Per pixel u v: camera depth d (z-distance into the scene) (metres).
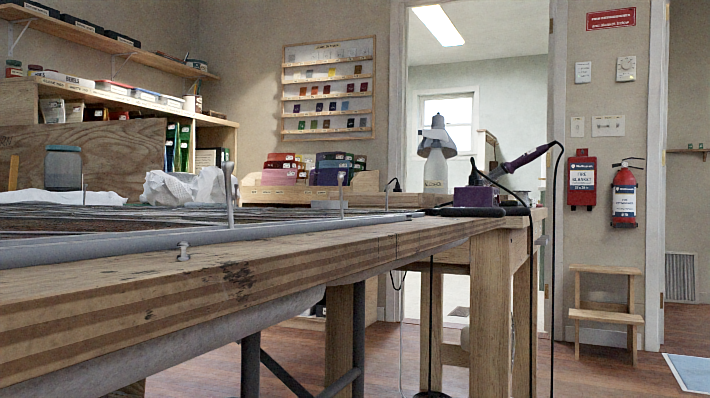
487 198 1.210
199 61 3.697
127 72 3.365
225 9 3.895
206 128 3.914
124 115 2.938
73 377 0.206
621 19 2.894
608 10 2.918
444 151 1.980
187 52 3.739
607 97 2.920
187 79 3.873
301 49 3.636
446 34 5.052
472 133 6.383
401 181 3.388
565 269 2.998
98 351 0.137
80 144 2.282
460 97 6.466
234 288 0.191
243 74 3.835
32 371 0.121
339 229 0.397
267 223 0.349
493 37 5.392
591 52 2.951
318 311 3.135
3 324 0.115
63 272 0.159
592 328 2.946
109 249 0.200
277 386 2.204
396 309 3.383
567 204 2.945
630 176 2.785
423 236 0.425
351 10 3.508
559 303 2.997
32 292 0.126
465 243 1.230
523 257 1.537
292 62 3.663
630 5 2.880
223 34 3.902
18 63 2.561
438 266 1.292
